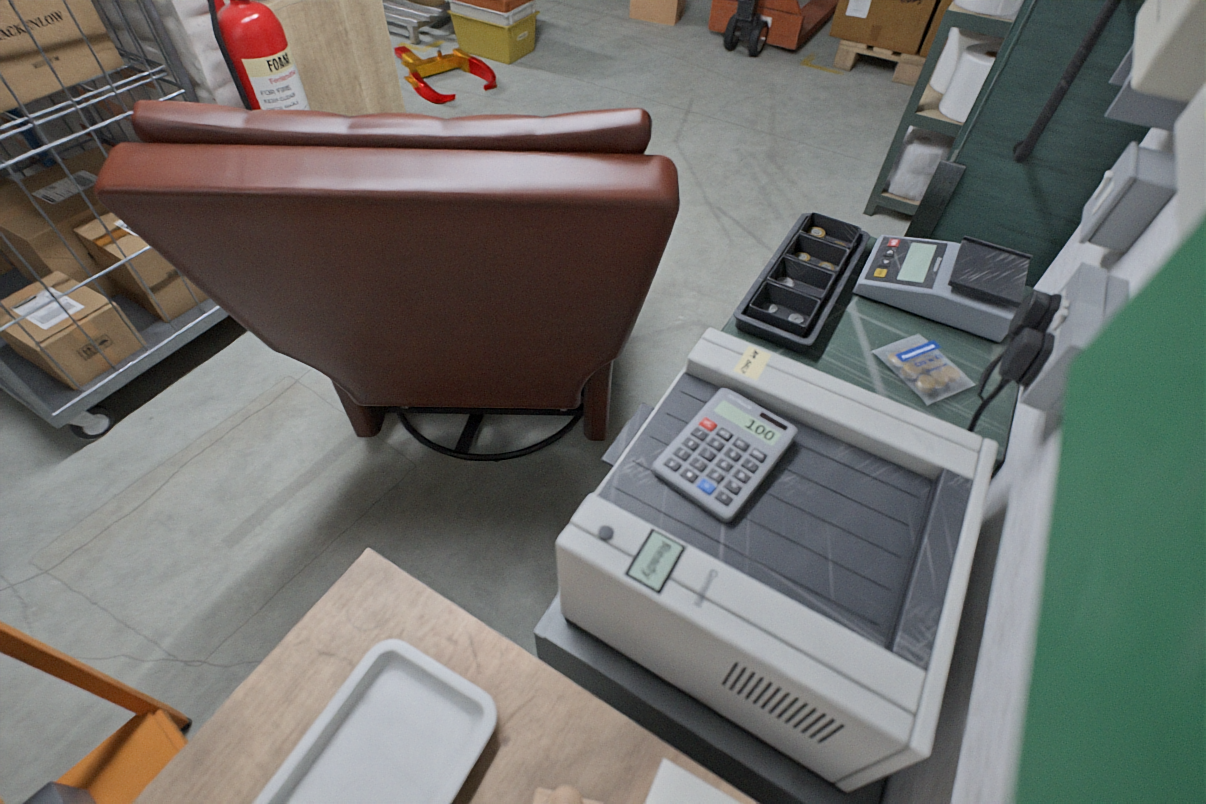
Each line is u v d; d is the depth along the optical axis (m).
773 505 0.644
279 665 0.629
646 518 0.631
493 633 0.655
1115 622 0.163
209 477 1.630
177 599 1.417
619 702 0.740
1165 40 0.456
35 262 1.705
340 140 0.863
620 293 1.022
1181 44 0.452
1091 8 0.800
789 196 2.572
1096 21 0.768
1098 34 0.774
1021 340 0.620
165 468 1.645
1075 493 0.218
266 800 0.536
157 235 0.903
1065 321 0.612
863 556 0.609
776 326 0.854
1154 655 0.143
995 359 0.846
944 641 0.531
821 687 0.505
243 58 1.438
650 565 0.569
